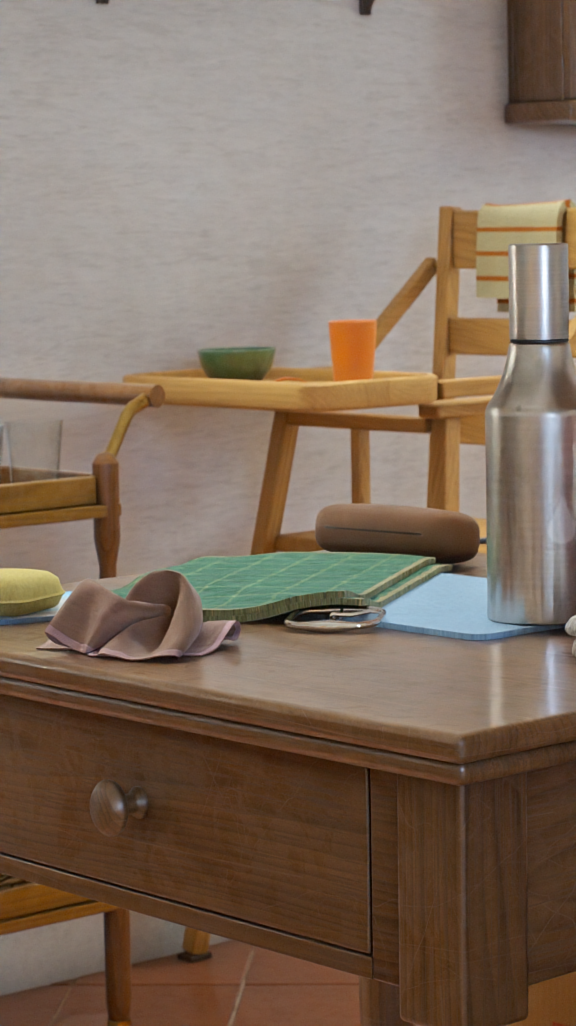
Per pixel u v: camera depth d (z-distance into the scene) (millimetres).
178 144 4030
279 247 4170
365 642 1792
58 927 3945
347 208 4258
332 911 1618
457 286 4187
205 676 1672
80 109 3908
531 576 1813
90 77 3916
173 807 1728
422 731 1487
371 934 1596
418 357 4376
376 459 4328
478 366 4467
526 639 1788
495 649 1750
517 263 1817
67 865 1820
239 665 1711
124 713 1701
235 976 3959
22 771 1852
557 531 1809
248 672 1684
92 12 3912
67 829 1817
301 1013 3765
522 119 4442
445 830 1527
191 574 2053
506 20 4468
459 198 4418
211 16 4057
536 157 4531
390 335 4333
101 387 3501
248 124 4116
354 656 1736
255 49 4117
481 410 3758
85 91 3912
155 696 1663
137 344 4000
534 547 1810
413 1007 1558
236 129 4101
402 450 4364
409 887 1553
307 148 4197
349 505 2229
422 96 4352
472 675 1653
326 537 2232
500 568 1826
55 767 1822
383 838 1579
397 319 4163
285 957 4056
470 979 1529
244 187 4118
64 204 3899
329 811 1614
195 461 4084
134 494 4012
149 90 3988
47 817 1834
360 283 4285
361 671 1677
